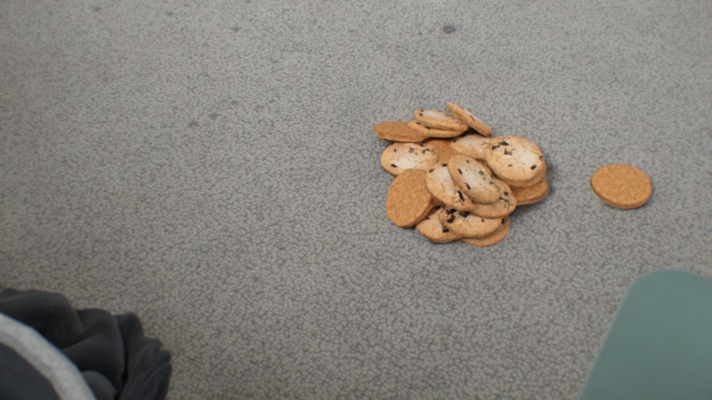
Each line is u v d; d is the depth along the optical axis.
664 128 1.225
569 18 1.403
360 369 0.960
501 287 1.036
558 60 1.330
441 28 1.386
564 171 1.168
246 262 1.063
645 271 1.052
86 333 0.934
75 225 1.105
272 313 1.011
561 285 1.038
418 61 1.329
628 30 1.381
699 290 0.469
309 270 1.054
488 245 1.077
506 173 1.099
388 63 1.326
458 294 1.029
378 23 1.396
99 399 0.847
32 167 1.176
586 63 1.325
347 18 1.405
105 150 1.198
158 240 1.088
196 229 1.100
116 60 1.333
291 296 1.028
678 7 1.423
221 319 1.006
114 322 0.947
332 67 1.320
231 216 1.114
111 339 0.929
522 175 1.099
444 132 1.161
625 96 1.272
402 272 1.052
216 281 1.043
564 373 0.956
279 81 1.298
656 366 0.437
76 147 1.202
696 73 1.307
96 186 1.151
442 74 1.308
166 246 1.081
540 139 1.210
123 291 1.034
